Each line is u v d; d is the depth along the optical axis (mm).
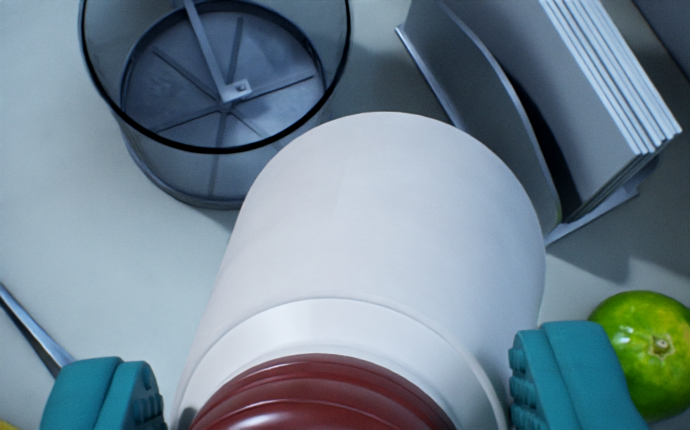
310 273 164
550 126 529
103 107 582
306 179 204
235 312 162
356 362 147
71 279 563
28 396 550
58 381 150
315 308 158
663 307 536
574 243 580
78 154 576
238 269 181
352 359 148
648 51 604
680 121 597
